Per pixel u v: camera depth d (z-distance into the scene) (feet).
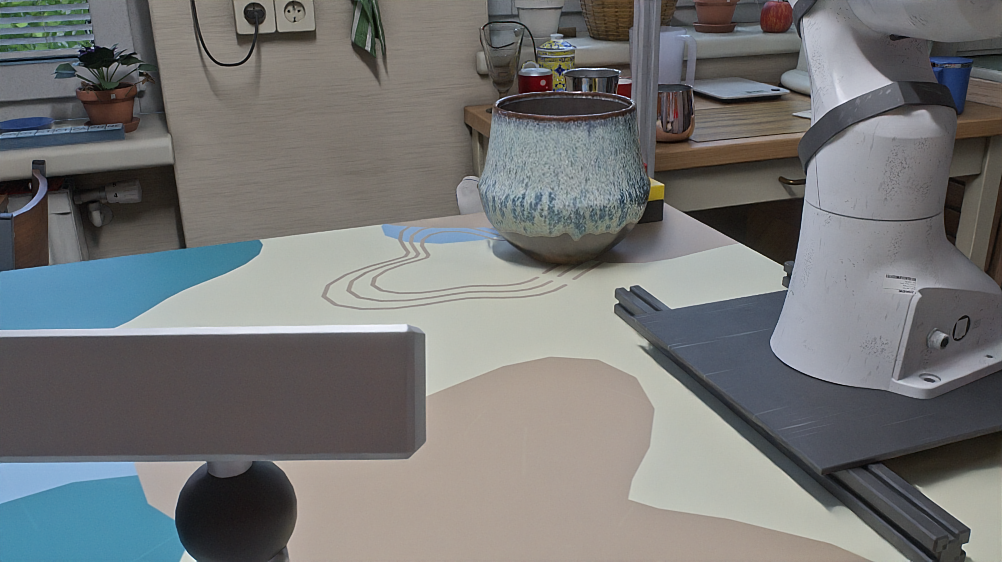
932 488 2.213
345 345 0.616
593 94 3.866
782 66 6.930
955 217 6.638
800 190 5.347
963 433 2.222
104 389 0.617
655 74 4.398
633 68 4.435
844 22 2.322
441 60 6.081
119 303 3.442
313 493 2.251
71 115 6.184
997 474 2.261
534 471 2.322
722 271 3.625
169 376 0.616
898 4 2.079
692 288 3.463
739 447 2.407
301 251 3.958
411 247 3.977
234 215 5.998
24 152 5.324
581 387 2.740
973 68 6.621
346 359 0.615
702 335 2.786
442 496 2.228
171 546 2.065
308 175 6.063
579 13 7.084
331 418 0.612
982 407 2.338
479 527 2.110
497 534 2.084
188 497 0.665
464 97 6.220
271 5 5.516
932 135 2.253
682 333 2.803
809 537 2.048
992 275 6.493
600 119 3.409
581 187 3.441
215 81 5.672
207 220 5.953
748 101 6.186
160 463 2.392
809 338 2.518
